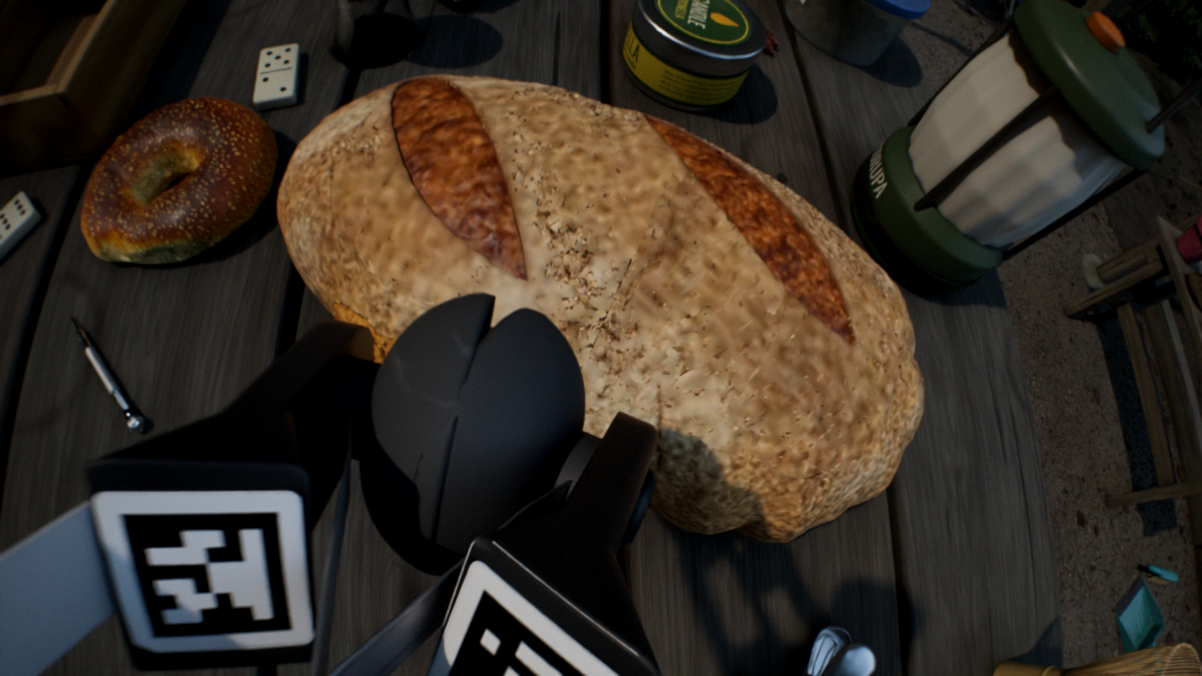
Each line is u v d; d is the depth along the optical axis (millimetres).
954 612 267
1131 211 2066
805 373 168
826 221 197
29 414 158
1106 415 1538
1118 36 154
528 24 283
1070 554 1320
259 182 198
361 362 65
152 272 190
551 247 149
